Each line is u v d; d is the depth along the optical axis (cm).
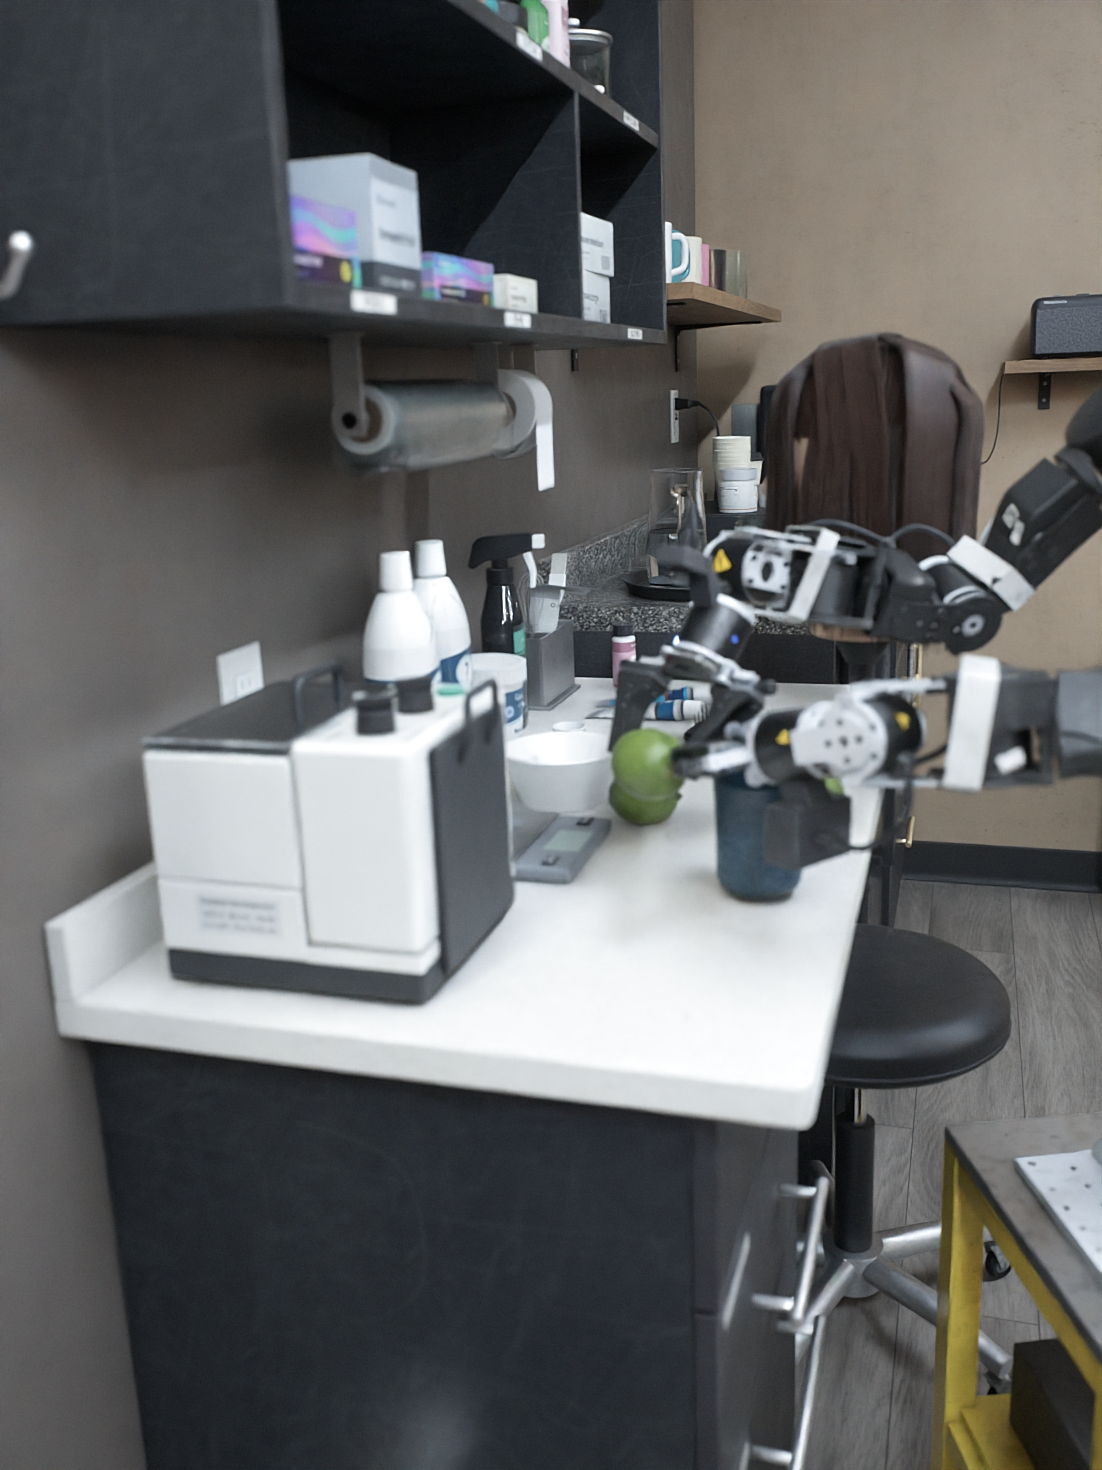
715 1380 93.4
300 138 127.8
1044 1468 131.3
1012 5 280.0
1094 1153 128.5
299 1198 100.2
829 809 99.3
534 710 182.2
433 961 95.3
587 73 176.1
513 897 112.0
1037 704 88.3
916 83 289.0
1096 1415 106.3
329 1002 96.4
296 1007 95.8
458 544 173.8
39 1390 99.0
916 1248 176.4
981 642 121.9
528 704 182.1
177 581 112.2
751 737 100.2
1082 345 277.3
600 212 180.1
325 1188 99.2
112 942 102.2
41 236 86.0
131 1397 110.5
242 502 121.8
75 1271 102.6
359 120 139.7
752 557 113.4
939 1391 143.2
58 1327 100.9
